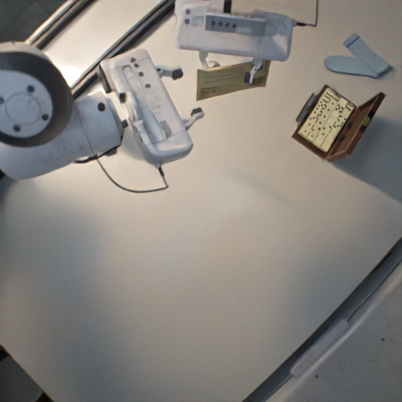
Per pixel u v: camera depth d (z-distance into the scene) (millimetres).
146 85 443
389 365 814
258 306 827
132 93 434
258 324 825
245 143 848
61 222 838
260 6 867
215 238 836
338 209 839
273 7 867
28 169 370
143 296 829
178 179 843
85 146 395
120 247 835
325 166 845
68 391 815
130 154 846
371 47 862
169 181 843
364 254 834
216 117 851
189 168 845
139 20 835
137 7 867
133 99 418
